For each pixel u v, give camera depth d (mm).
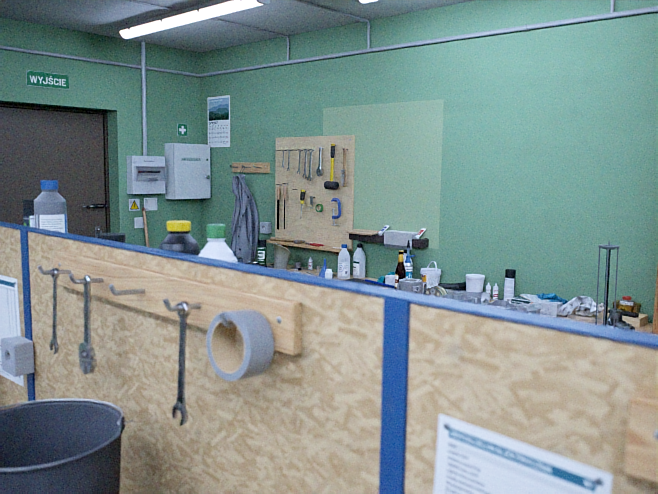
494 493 737
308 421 944
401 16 3923
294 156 4636
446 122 3766
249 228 4936
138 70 4910
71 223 4788
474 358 743
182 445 1183
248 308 987
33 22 4271
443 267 3862
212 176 5348
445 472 781
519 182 3483
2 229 1702
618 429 636
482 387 738
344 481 903
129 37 4373
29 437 1223
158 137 5098
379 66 4069
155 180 4945
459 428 763
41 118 4550
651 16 2965
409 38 3896
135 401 1289
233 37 4699
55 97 4444
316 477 942
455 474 772
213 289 1045
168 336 1185
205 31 4502
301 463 962
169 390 1198
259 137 4906
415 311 795
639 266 3092
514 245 3533
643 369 615
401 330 807
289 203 4711
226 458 1092
